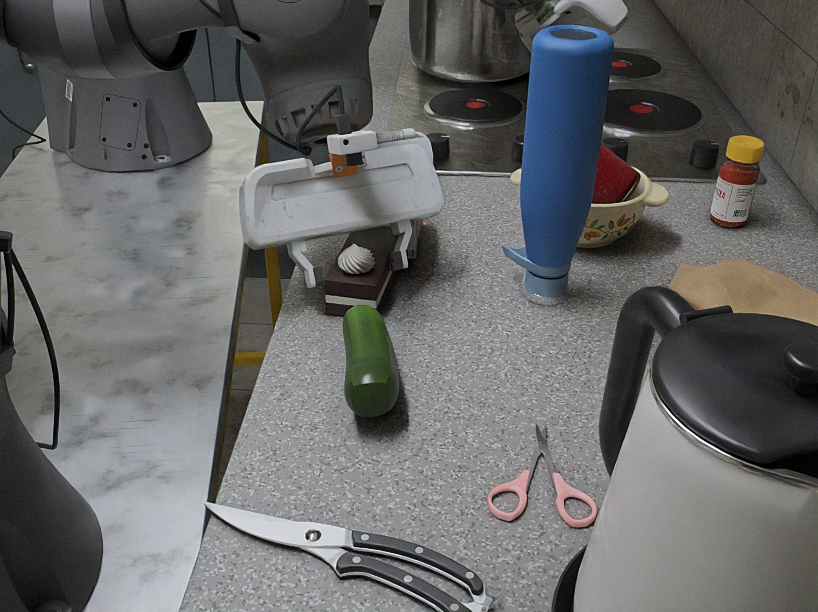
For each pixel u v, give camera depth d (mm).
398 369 756
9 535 602
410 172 827
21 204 1253
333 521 605
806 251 941
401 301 850
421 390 731
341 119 739
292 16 724
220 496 625
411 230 830
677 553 395
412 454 664
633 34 1679
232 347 987
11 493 602
